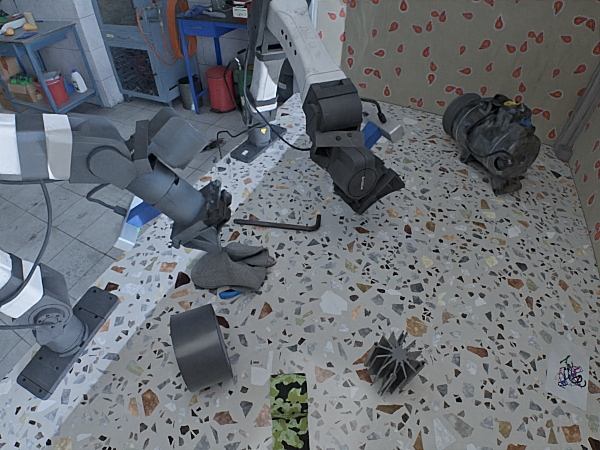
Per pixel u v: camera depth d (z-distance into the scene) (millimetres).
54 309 403
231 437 411
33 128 282
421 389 458
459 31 875
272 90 721
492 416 427
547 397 440
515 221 713
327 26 1032
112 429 408
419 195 771
